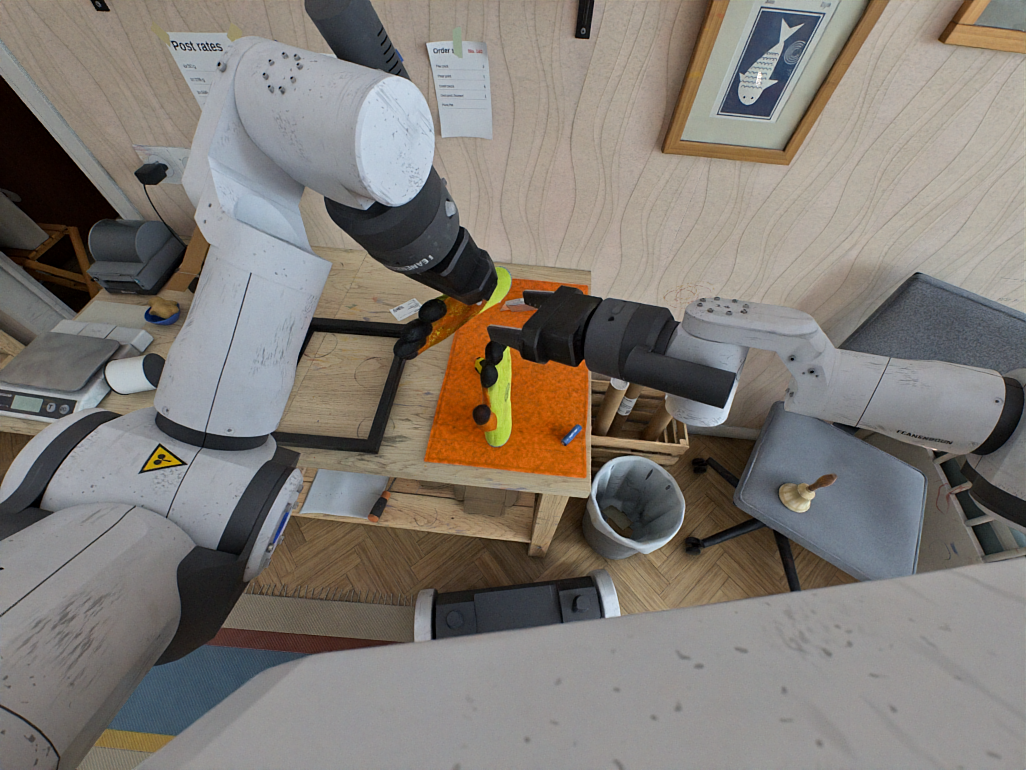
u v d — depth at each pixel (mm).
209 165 222
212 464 235
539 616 1083
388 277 981
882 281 960
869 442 1437
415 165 238
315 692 59
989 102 646
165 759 54
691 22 609
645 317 396
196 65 720
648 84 683
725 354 358
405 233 294
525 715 53
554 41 647
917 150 719
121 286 893
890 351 971
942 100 653
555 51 658
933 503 1183
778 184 799
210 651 1161
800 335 323
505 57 671
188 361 228
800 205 829
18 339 1579
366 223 281
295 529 1372
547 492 716
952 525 1122
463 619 1054
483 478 698
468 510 1218
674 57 648
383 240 294
